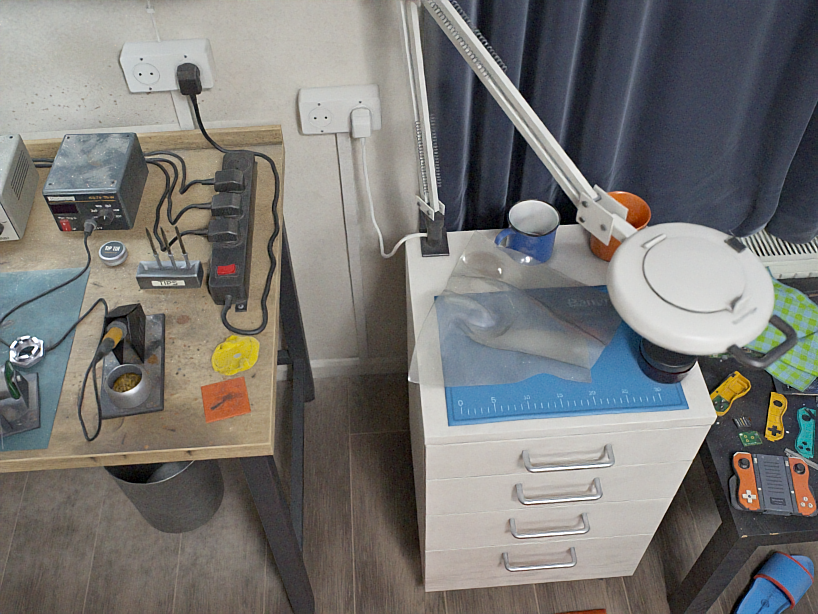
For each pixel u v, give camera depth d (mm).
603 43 1279
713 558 1449
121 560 1787
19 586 1751
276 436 1985
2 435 1085
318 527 1832
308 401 2045
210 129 1459
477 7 1304
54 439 1091
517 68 1303
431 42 1295
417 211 1685
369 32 1359
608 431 1202
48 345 1191
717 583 1499
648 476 1326
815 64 1338
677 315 874
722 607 1702
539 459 1253
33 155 1463
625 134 1474
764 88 1442
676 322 869
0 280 1276
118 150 1332
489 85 1056
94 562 1784
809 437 1449
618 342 1281
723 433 1460
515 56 1276
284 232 1593
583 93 1414
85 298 1252
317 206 1654
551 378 1239
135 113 1448
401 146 1551
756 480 1372
